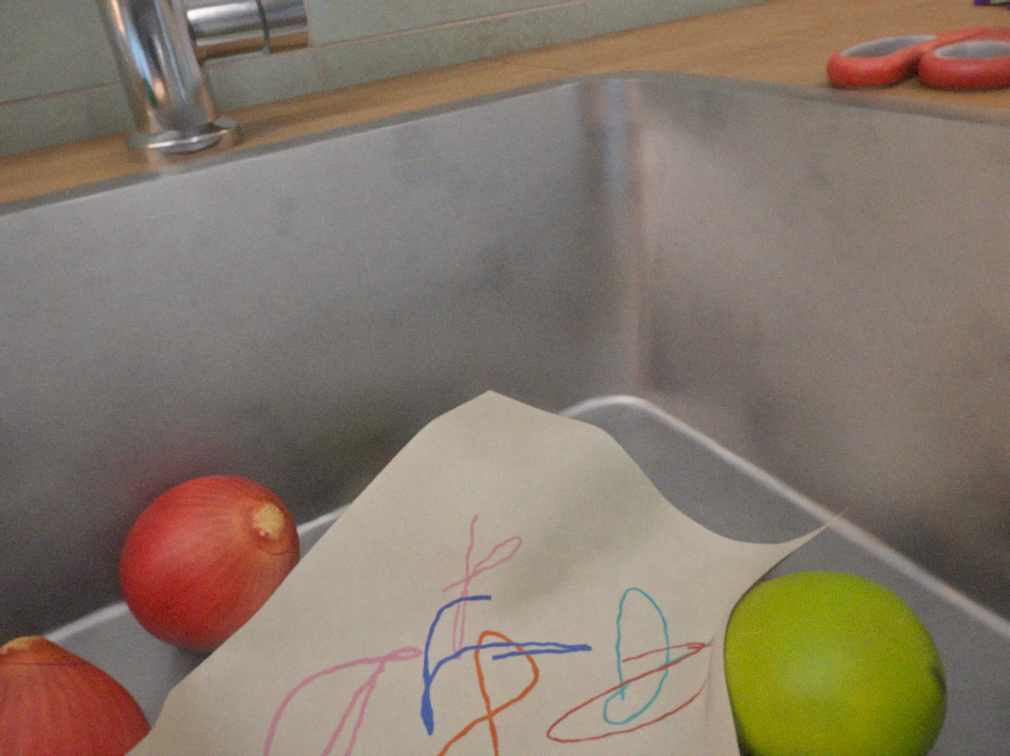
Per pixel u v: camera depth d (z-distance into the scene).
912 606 0.323
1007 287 0.269
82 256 0.316
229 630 0.313
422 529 0.326
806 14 0.547
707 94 0.360
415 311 0.401
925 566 0.333
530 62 0.494
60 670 0.251
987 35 0.344
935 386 0.304
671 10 0.596
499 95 0.398
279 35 0.369
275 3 0.362
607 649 0.320
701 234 0.390
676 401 0.448
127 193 0.317
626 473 0.352
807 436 0.369
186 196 0.329
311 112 0.426
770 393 0.382
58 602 0.357
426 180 0.381
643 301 0.445
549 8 0.544
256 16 0.361
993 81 0.302
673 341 0.434
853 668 0.229
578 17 0.558
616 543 0.350
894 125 0.287
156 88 0.348
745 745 0.251
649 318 0.446
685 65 0.425
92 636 0.359
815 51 0.420
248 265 0.351
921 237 0.291
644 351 0.459
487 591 0.327
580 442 0.345
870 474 0.344
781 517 0.378
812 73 0.371
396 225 0.380
